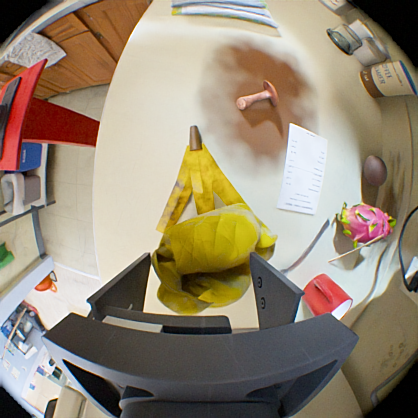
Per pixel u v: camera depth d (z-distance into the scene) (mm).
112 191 206
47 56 218
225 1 92
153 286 253
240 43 147
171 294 121
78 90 815
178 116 183
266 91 158
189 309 118
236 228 123
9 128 121
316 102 176
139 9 182
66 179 1030
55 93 682
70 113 307
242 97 163
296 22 112
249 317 290
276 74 165
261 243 150
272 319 73
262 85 171
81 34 215
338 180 215
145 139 189
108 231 222
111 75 656
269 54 152
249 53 153
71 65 419
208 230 120
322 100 174
